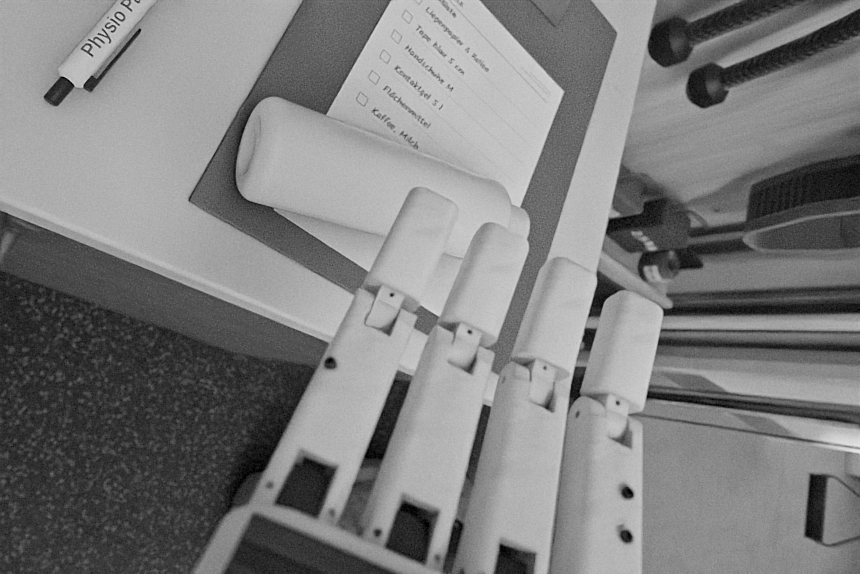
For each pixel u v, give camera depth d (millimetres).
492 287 130
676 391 1398
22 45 225
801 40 542
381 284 125
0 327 919
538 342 128
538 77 406
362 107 316
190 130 262
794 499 2686
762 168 827
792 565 2628
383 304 123
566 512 115
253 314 437
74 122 234
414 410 109
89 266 465
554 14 419
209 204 263
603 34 459
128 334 1031
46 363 954
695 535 2145
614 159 462
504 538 100
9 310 928
